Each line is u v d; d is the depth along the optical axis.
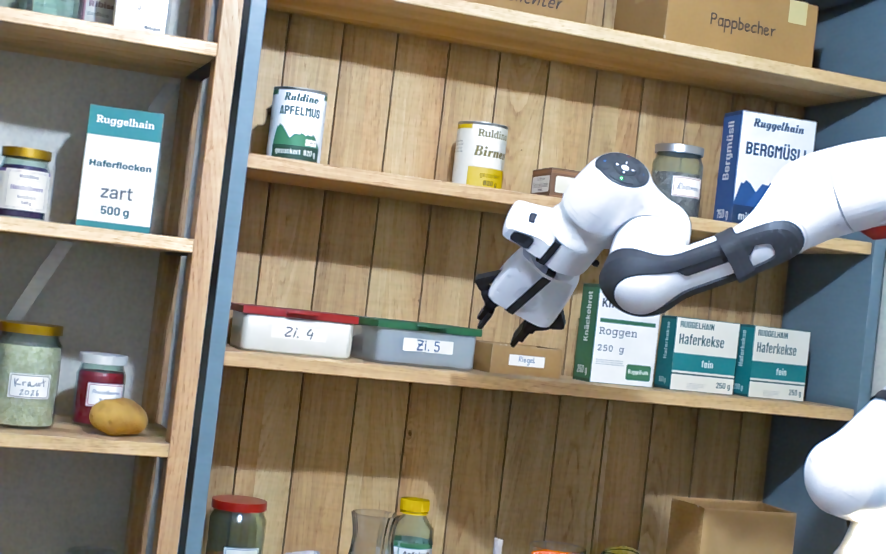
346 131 2.386
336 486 2.389
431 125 2.440
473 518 2.479
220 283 2.056
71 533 2.250
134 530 2.244
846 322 2.516
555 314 1.948
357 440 2.401
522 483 2.512
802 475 2.584
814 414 2.436
